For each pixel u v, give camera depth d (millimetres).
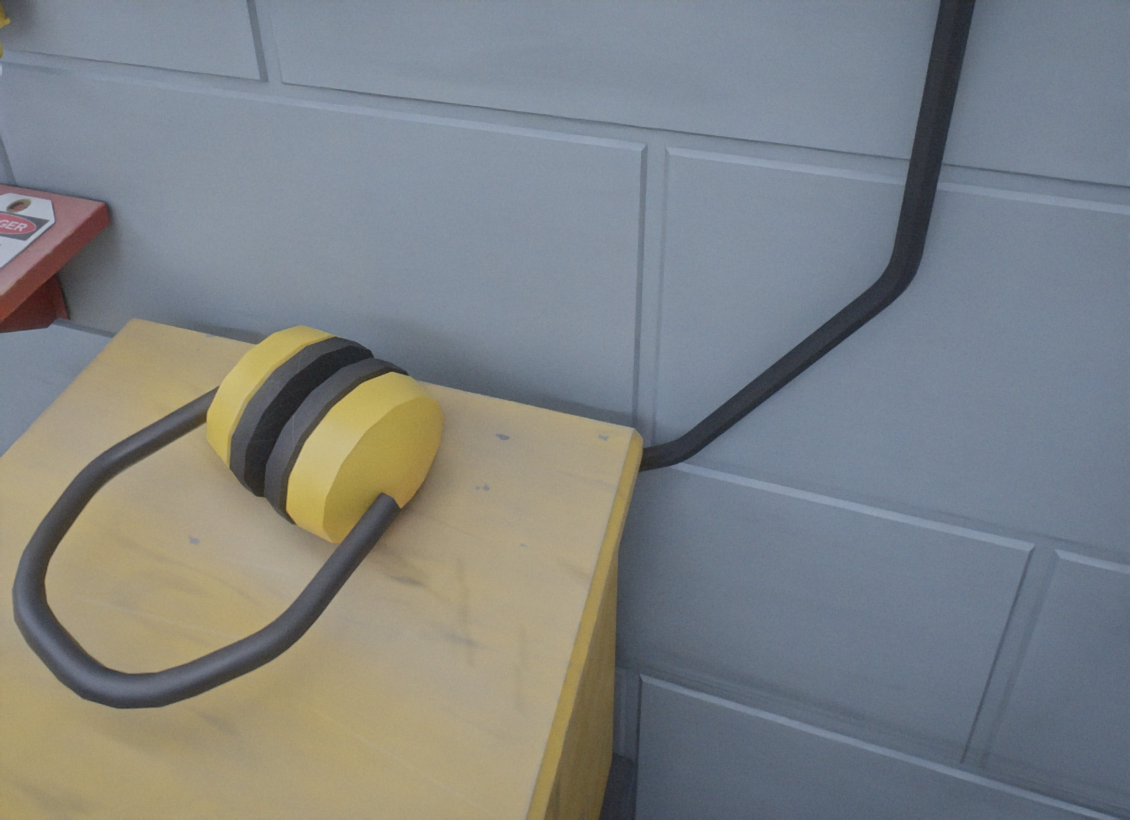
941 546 583
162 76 624
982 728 647
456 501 546
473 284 613
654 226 550
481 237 593
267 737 443
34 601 456
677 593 683
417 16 535
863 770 704
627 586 697
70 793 428
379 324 659
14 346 820
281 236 651
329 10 552
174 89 622
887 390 545
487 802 415
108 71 638
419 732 441
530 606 490
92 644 487
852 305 506
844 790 721
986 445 540
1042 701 614
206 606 501
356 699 455
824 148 489
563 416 594
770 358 562
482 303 618
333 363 543
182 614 498
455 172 576
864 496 590
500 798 416
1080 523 542
